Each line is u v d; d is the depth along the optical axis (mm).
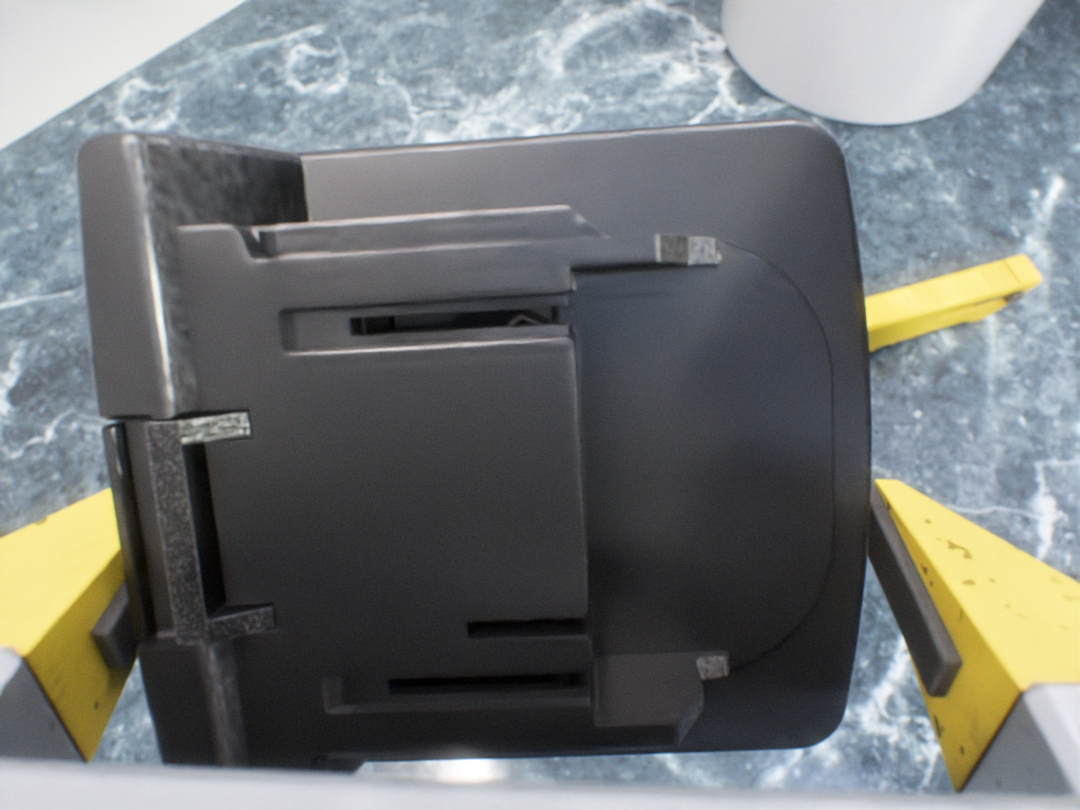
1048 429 448
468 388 77
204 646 80
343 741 84
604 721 83
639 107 566
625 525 94
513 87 577
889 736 379
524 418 77
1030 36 590
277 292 76
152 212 74
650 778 374
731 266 88
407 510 79
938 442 446
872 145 545
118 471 78
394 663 82
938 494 433
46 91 558
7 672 66
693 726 100
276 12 620
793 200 89
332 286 76
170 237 75
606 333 90
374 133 560
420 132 559
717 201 90
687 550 94
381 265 75
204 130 565
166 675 81
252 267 76
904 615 88
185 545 78
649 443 92
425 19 612
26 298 504
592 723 82
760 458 92
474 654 82
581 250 74
